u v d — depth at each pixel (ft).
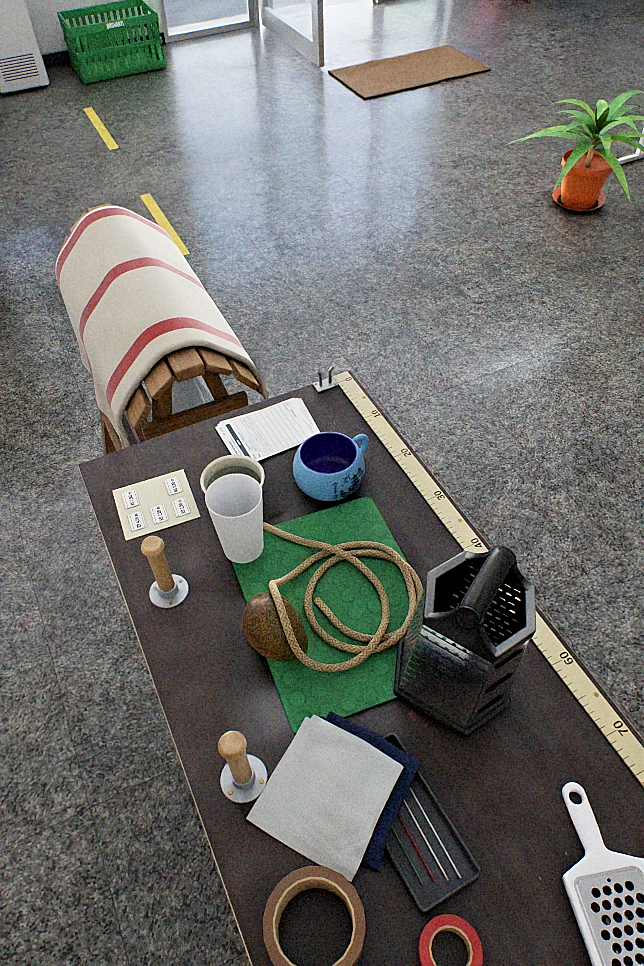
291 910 2.339
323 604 3.038
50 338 8.963
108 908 4.820
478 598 2.186
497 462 7.372
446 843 2.449
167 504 3.481
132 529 3.380
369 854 2.405
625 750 2.634
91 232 5.531
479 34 15.665
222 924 4.740
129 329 4.783
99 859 5.020
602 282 9.409
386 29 16.049
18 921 4.785
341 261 9.918
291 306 9.260
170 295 4.917
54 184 11.654
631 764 2.600
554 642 2.929
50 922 4.776
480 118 12.835
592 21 16.001
